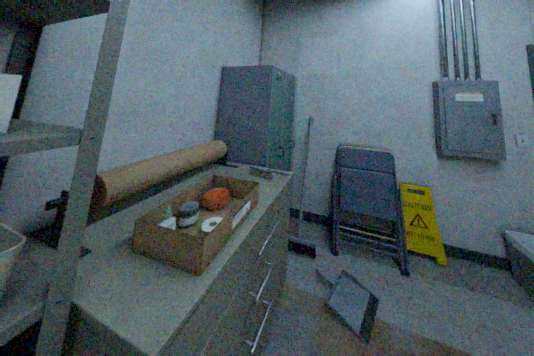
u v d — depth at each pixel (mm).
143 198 767
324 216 1587
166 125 996
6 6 440
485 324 890
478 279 1123
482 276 1144
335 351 775
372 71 1645
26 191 561
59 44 622
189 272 446
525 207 1208
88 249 499
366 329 852
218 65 1393
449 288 1062
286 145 1605
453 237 1300
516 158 1258
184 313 361
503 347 807
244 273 590
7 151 283
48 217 603
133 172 660
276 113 1366
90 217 636
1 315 300
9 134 330
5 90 337
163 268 455
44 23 538
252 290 643
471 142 1262
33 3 420
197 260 445
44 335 319
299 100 1825
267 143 1216
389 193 1303
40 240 528
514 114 1295
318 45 1849
